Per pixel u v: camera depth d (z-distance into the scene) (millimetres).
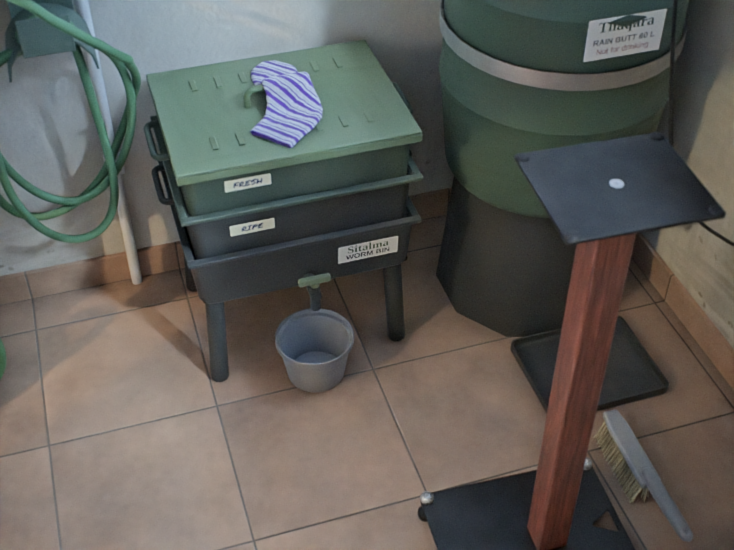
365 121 1736
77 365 1996
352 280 2178
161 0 1813
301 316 1971
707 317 2001
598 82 1641
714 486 1792
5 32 1713
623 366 1994
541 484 1569
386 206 1811
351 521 1737
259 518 1740
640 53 1640
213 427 1884
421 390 1952
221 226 1725
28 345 2034
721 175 1863
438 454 1841
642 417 1906
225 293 1820
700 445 1858
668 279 2103
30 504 1759
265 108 1764
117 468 1816
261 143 1688
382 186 1759
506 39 1636
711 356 2005
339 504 1762
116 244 2119
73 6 1771
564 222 1146
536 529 1630
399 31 2003
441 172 2265
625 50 1620
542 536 1616
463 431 1880
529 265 1952
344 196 1765
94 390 1949
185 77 1836
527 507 1705
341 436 1870
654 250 2146
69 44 1636
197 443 1857
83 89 1875
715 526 1732
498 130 1748
